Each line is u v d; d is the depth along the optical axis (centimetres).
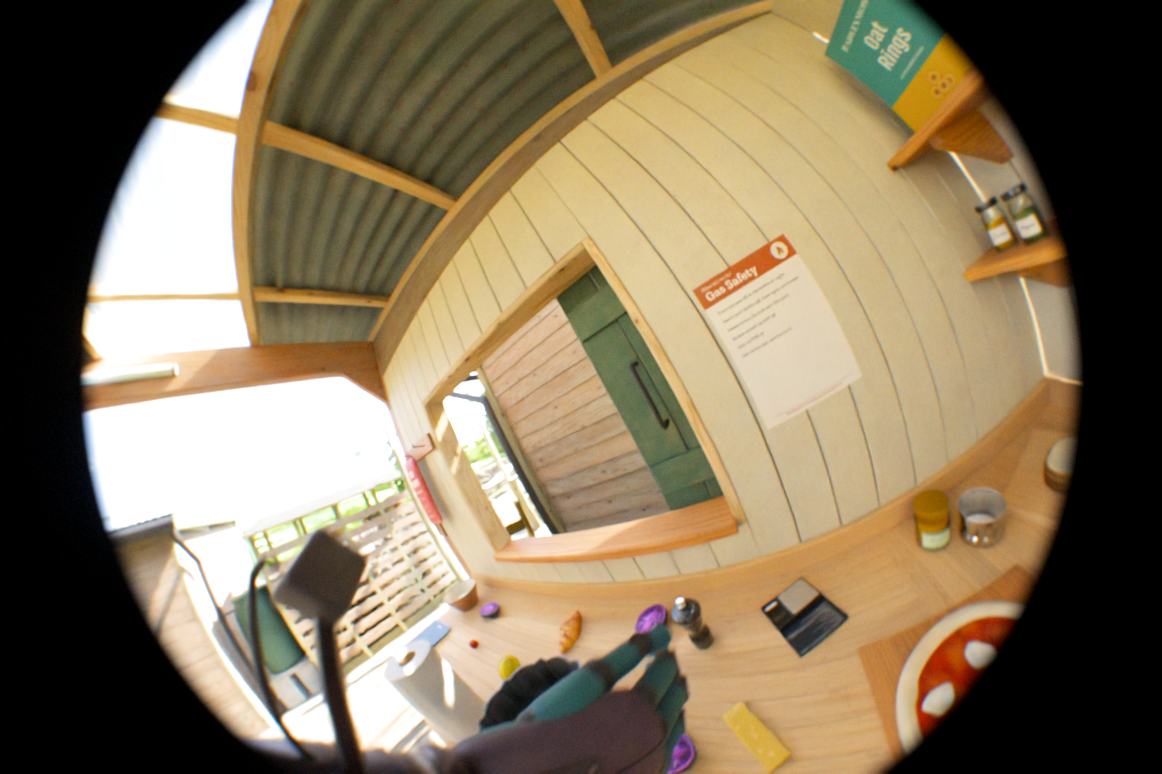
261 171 21.9
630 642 9.8
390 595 166.8
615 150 41.4
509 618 57.9
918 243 17.5
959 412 15.6
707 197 35.4
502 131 54.6
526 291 55.2
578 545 59.4
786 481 34.4
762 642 22.2
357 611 128.1
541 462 160.6
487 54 29.6
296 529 126.0
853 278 25.7
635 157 39.9
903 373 22.5
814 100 20.1
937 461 18.1
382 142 39.3
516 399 163.9
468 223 63.6
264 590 75.7
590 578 57.5
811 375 31.4
